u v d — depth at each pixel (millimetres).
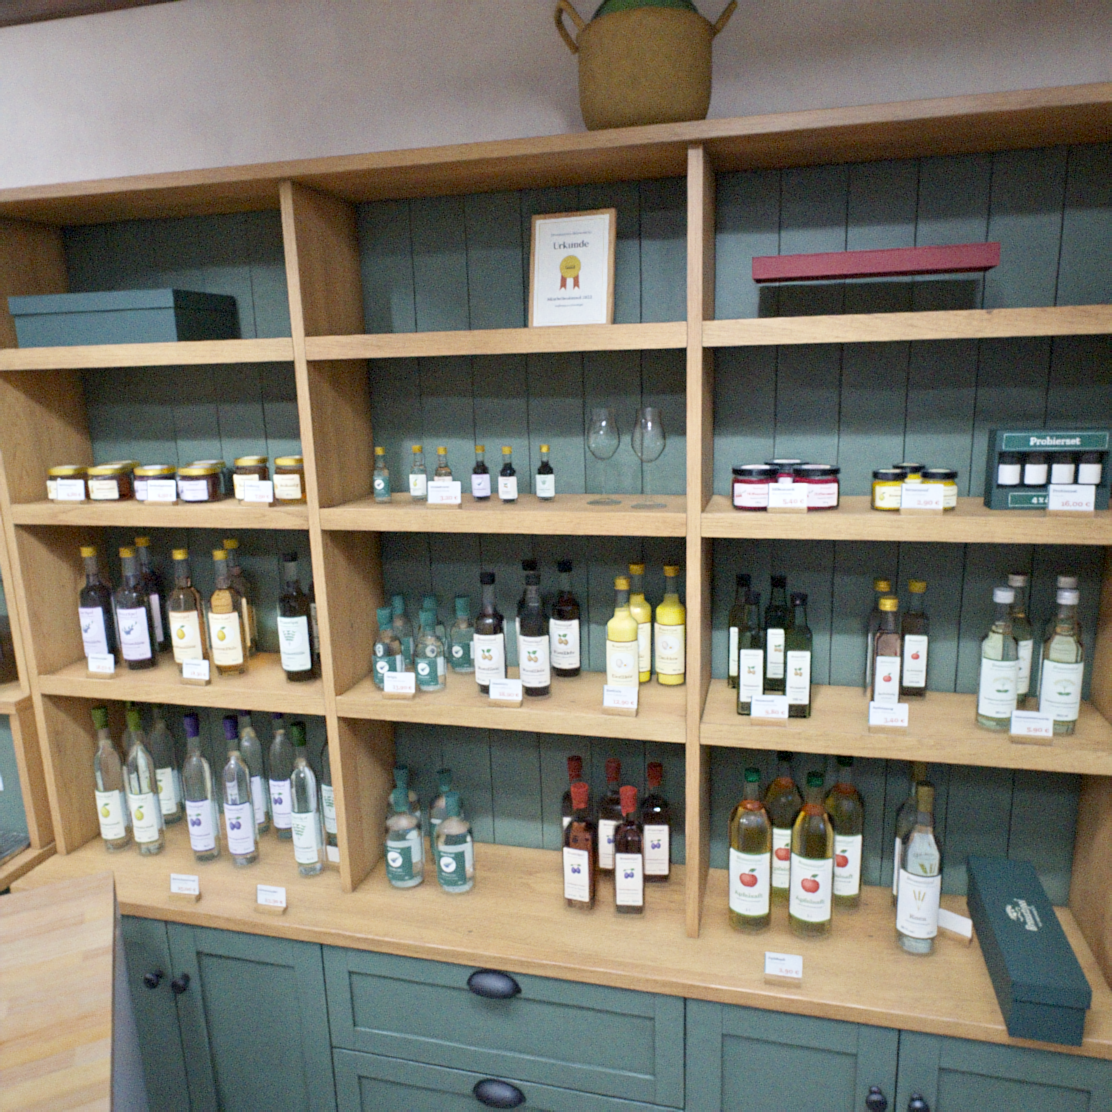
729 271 1569
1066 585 1492
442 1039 1664
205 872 1862
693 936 1602
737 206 1543
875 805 1709
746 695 1535
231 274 1807
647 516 1459
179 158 1797
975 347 1498
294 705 1710
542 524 1507
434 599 1797
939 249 1317
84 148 1844
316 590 1644
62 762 1924
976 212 1455
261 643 1978
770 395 1597
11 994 1347
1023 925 1452
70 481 1763
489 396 1727
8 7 1805
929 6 1423
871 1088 1454
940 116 1215
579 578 1760
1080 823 1604
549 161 1412
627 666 1581
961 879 1698
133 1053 1592
